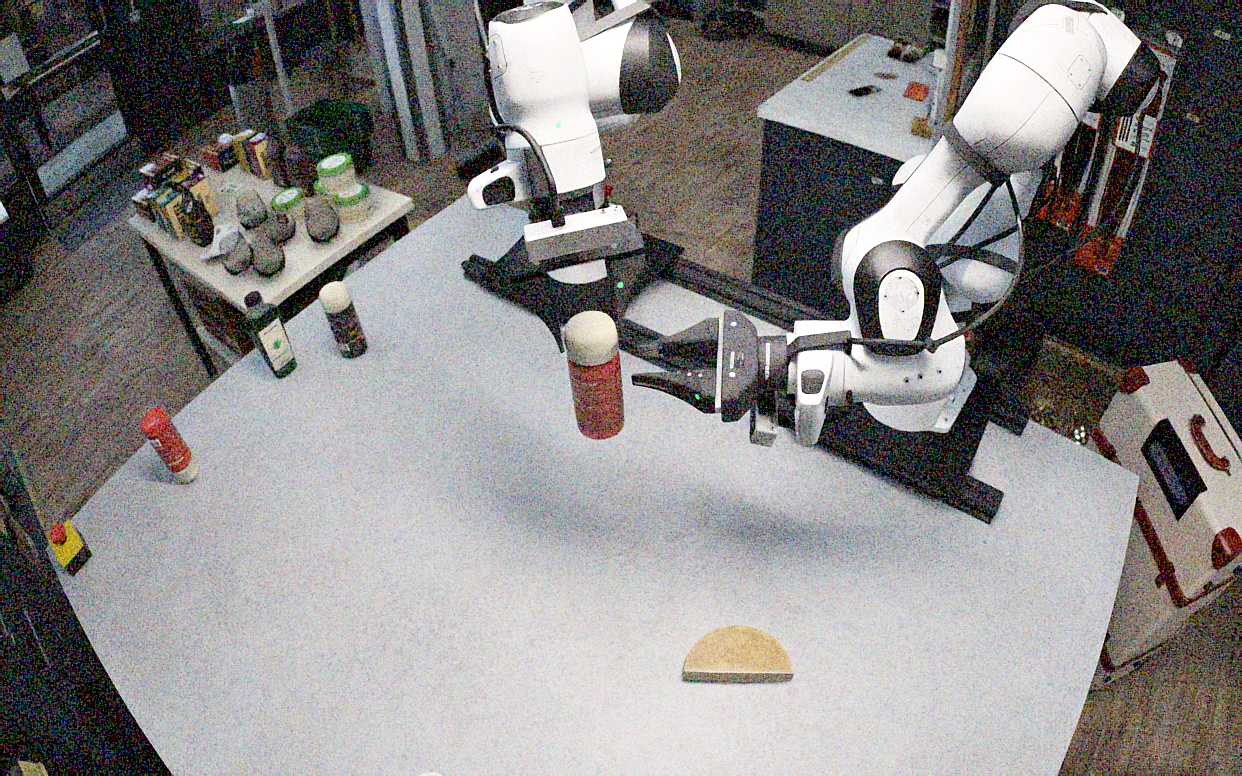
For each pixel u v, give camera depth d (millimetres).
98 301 2881
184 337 2602
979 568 929
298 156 1715
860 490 1038
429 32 3011
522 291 689
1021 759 723
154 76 3816
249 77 3552
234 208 1820
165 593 947
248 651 887
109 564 978
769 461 1085
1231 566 942
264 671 867
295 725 814
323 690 852
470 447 1133
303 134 3195
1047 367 1794
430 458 1121
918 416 1032
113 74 3505
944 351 662
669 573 964
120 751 1040
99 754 918
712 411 714
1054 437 1078
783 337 722
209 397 1244
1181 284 1515
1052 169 700
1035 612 868
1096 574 892
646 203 3013
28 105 3013
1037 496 1002
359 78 4004
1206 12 1041
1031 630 850
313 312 1396
